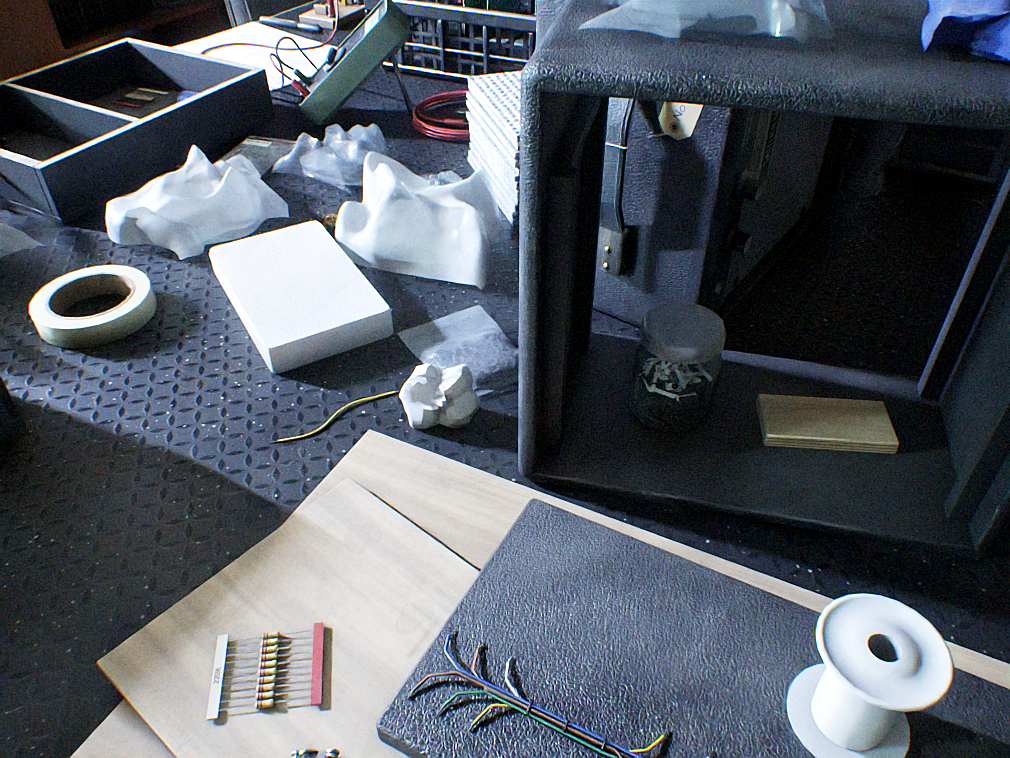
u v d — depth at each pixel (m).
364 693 0.472
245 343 0.764
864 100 0.393
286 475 0.634
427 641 0.498
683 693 0.456
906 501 0.591
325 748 0.448
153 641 0.499
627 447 0.635
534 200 0.468
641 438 0.643
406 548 0.553
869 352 0.750
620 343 0.737
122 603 0.545
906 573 0.561
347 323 0.738
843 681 0.386
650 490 0.600
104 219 0.947
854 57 0.424
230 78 1.161
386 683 0.477
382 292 0.829
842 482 0.606
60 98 1.050
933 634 0.405
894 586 0.553
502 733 0.438
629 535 0.572
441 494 0.602
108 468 0.641
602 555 0.529
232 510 0.607
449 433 0.669
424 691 0.457
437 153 1.082
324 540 0.558
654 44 0.441
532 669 0.467
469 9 1.193
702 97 0.409
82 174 0.939
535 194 0.466
